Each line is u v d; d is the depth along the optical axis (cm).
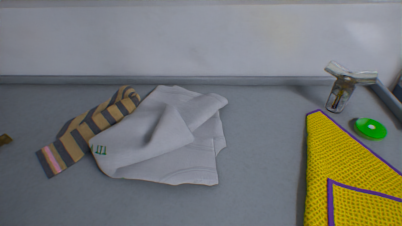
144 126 38.0
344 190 31.2
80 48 48.8
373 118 42.8
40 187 33.7
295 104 46.4
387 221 28.0
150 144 33.2
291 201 31.1
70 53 49.8
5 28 46.5
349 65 48.5
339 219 28.3
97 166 36.3
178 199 31.7
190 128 39.1
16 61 51.8
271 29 44.1
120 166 33.5
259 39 45.6
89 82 53.4
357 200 30.2
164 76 52.1
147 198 32.0
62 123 44.0
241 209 30.4
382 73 49.5
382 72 49.3
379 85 47.4
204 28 44.6
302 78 50.1
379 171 33.7
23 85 54.3
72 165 36.5
